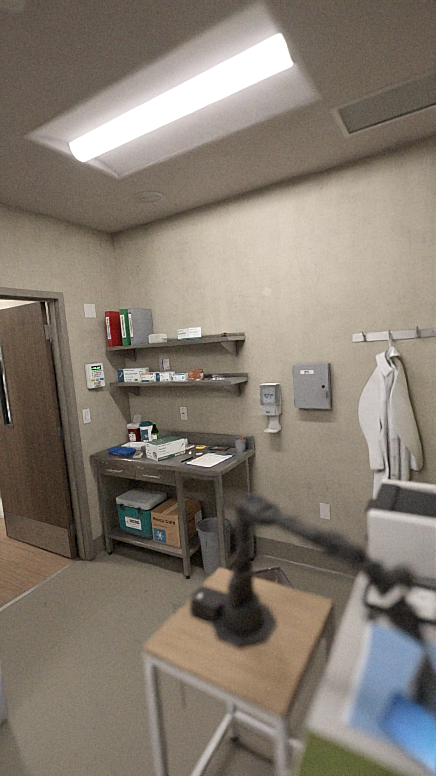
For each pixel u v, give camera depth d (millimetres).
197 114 1812
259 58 1448
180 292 3097
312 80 1566
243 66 1484
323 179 2418
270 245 2656
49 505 3250
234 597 1208
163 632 1244
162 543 2970
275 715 953
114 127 1838
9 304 3562
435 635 1049
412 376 2314
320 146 2123
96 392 3226
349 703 872
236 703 1018
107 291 3338
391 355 2244
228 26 1288
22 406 3251
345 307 2458
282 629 1218
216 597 1314
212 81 1556
